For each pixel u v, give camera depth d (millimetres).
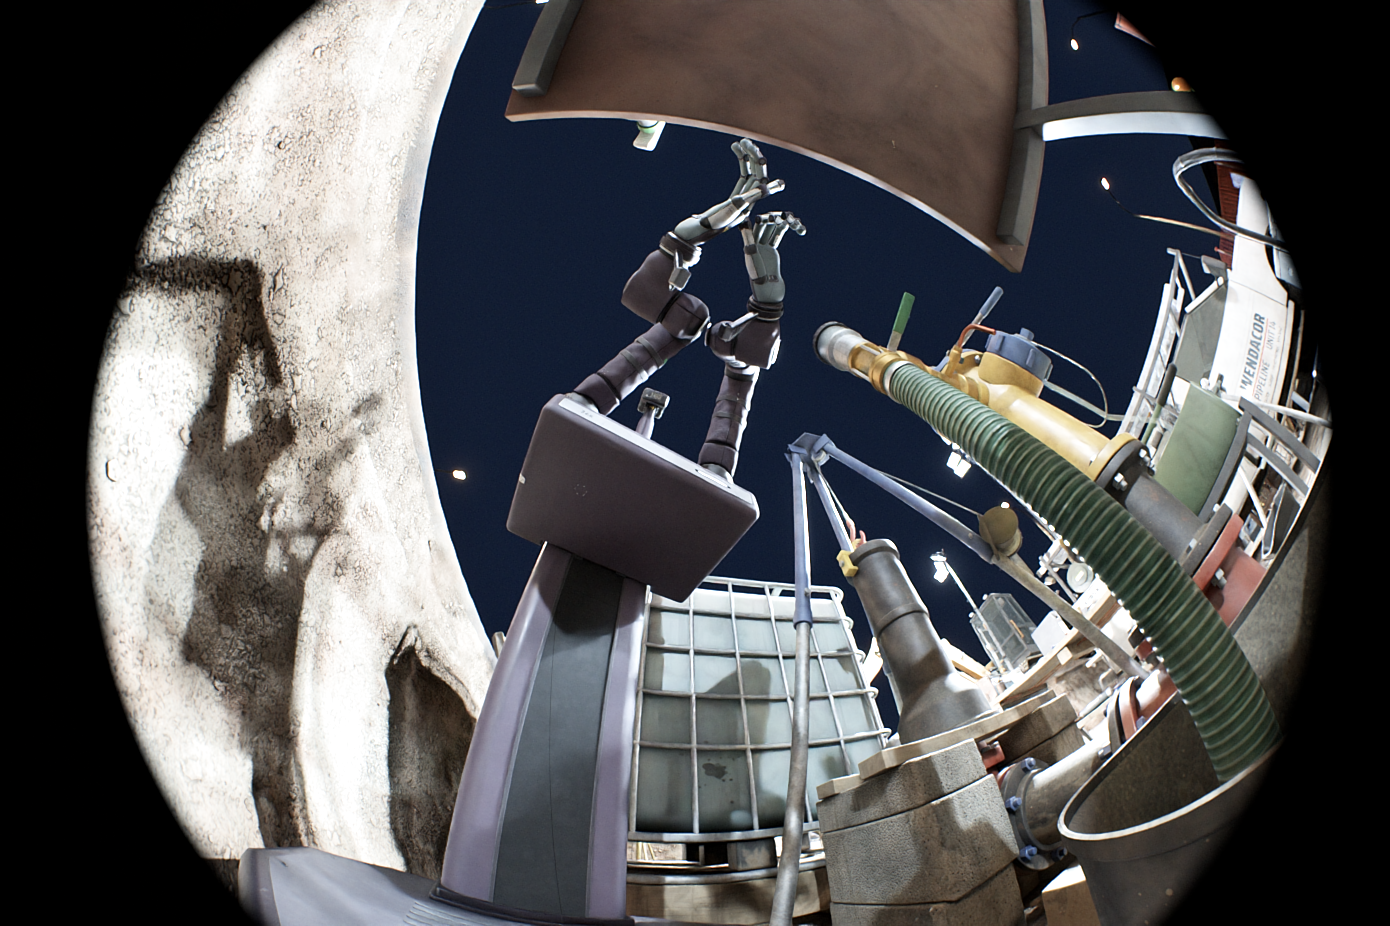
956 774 395
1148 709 161
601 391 772
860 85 161
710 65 157
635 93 172
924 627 854
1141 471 289
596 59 142
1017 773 381
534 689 446
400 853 279
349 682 447
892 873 321
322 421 425
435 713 867
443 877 161
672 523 663
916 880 270
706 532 679
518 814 285
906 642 842
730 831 705
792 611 1428
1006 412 595
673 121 201
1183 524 185
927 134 184
